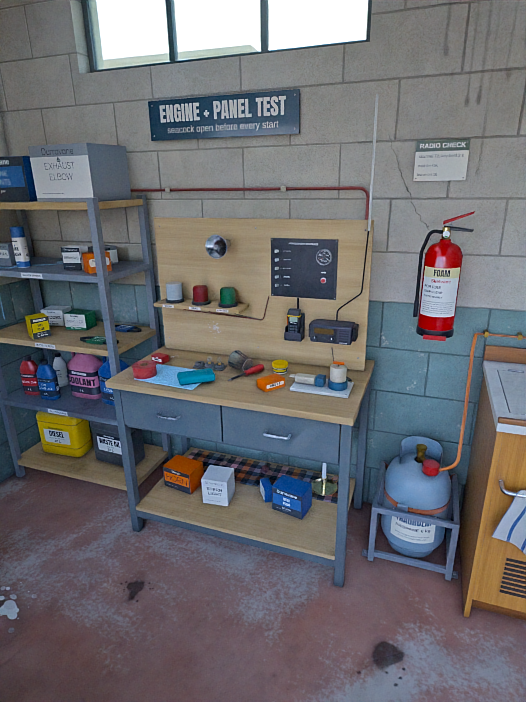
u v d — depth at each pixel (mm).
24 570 2112
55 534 2325
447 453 2264
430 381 2174
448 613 1869
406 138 1875
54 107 2368
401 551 2160
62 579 2060
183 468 2362
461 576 2040
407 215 1969
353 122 1921
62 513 2472
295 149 2035
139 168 2320
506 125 1747
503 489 1565
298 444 1825
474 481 1966
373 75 1841
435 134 1836
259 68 1976
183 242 2184
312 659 1699
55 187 2103
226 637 1786
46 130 2429
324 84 1911
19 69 2365
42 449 2849
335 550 1941
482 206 1863
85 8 2226
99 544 2256
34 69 2336
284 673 1653
